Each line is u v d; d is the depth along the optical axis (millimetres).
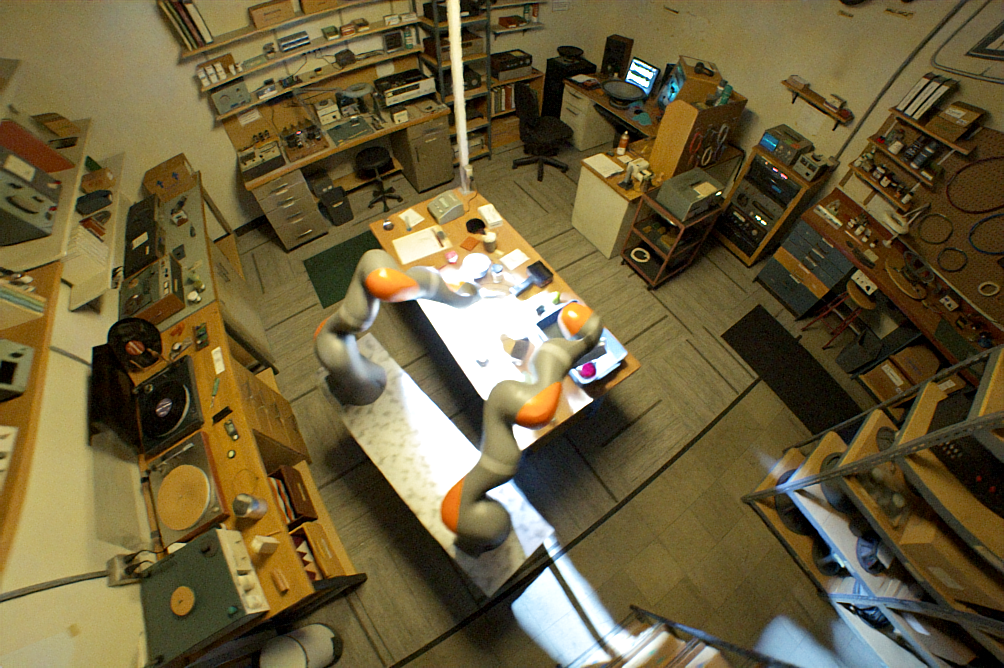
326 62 2666
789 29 2334
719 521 2284
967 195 1927
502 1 2986
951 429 1007
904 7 1770
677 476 2430
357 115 2868
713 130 2618
